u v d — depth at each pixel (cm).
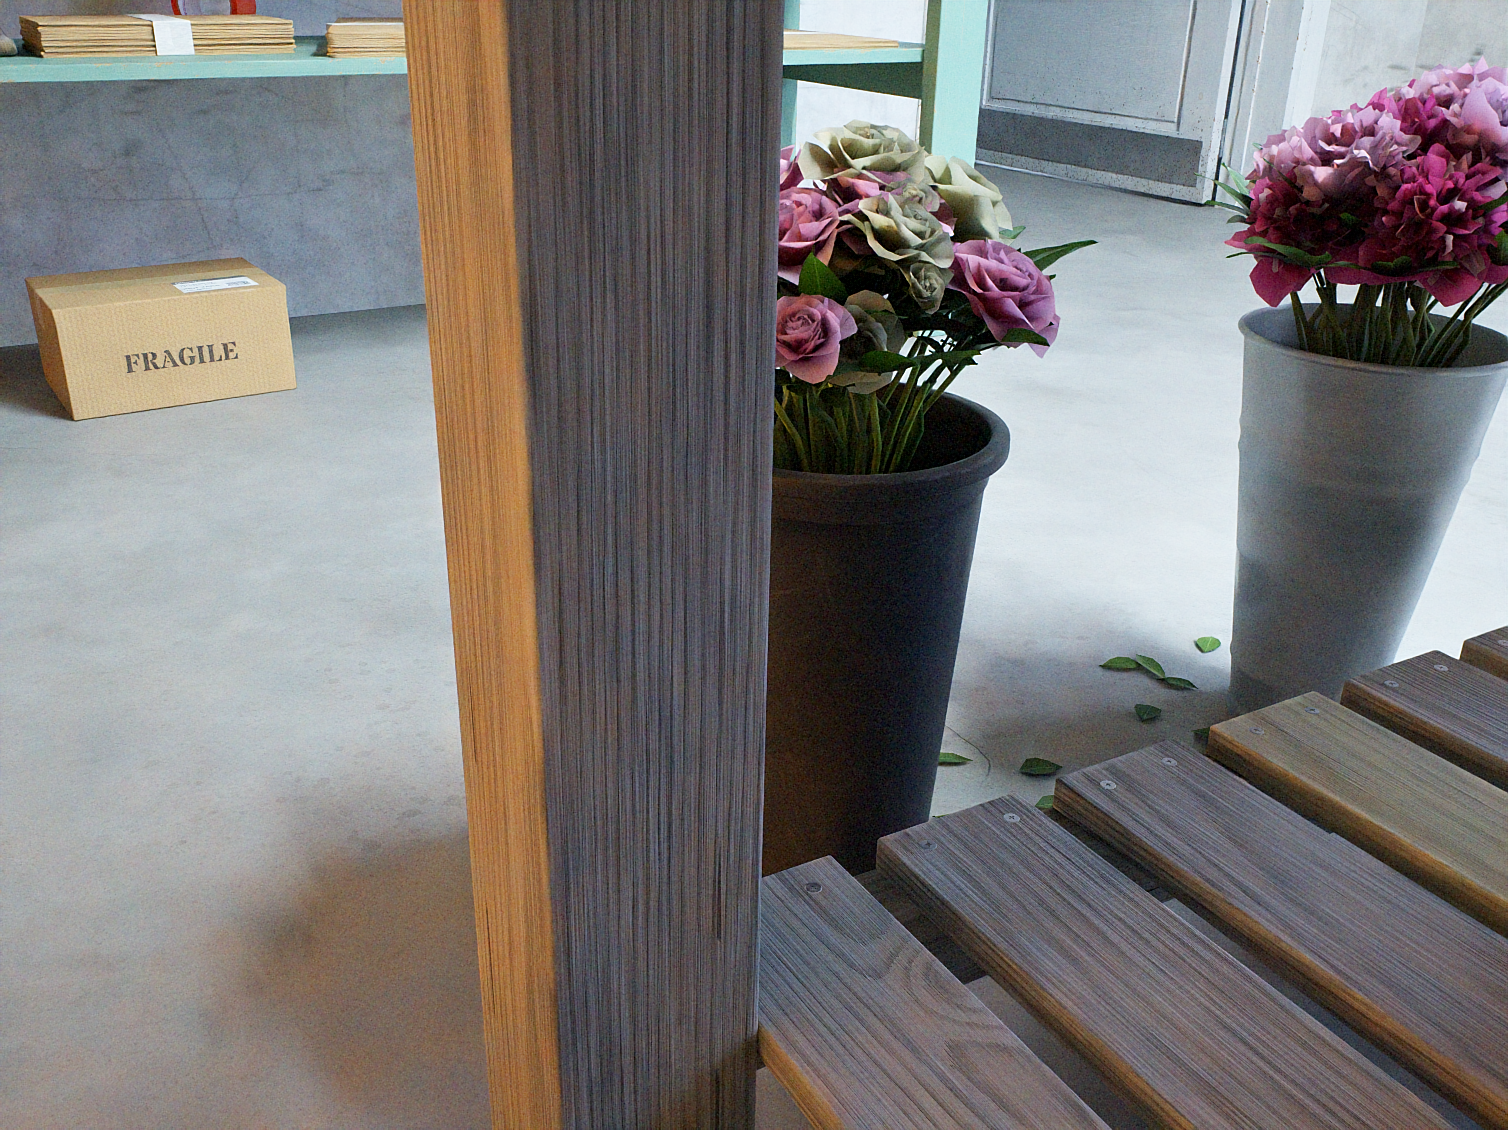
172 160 215.7
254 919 89.2
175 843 96.6
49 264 212.5
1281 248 92.3
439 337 46.0
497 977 56.0
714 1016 54.3
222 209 221.9
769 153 41.4
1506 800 72.2
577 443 41.8
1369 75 343.3
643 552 44.5
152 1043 79.0
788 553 75.0
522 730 46.4
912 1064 54.2
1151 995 58.1
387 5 223.0
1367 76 343.1
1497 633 90.3
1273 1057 54.9
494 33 36.5
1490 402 97.4
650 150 39.5
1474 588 140.4
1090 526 153.9
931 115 213.7
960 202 74.8
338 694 116.2
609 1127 53.6
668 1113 55.0
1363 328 103.9
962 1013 56.9
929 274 68.8
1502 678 87.5
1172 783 73.1
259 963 85.4
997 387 203.1
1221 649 126.9
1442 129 92.8
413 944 87.3
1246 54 338.2
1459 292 91.8
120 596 132.9
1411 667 85.7
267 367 192.4
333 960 85.8
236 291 186.4
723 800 50.3
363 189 231.8
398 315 236.1
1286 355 98.1
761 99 40.6
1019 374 209.6
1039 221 332.4
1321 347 100.4
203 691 116.3
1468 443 98.3
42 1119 73.8
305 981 84.0
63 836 97.1
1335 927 62.4
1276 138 102.3
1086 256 294.1
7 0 197.3
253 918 89.3
